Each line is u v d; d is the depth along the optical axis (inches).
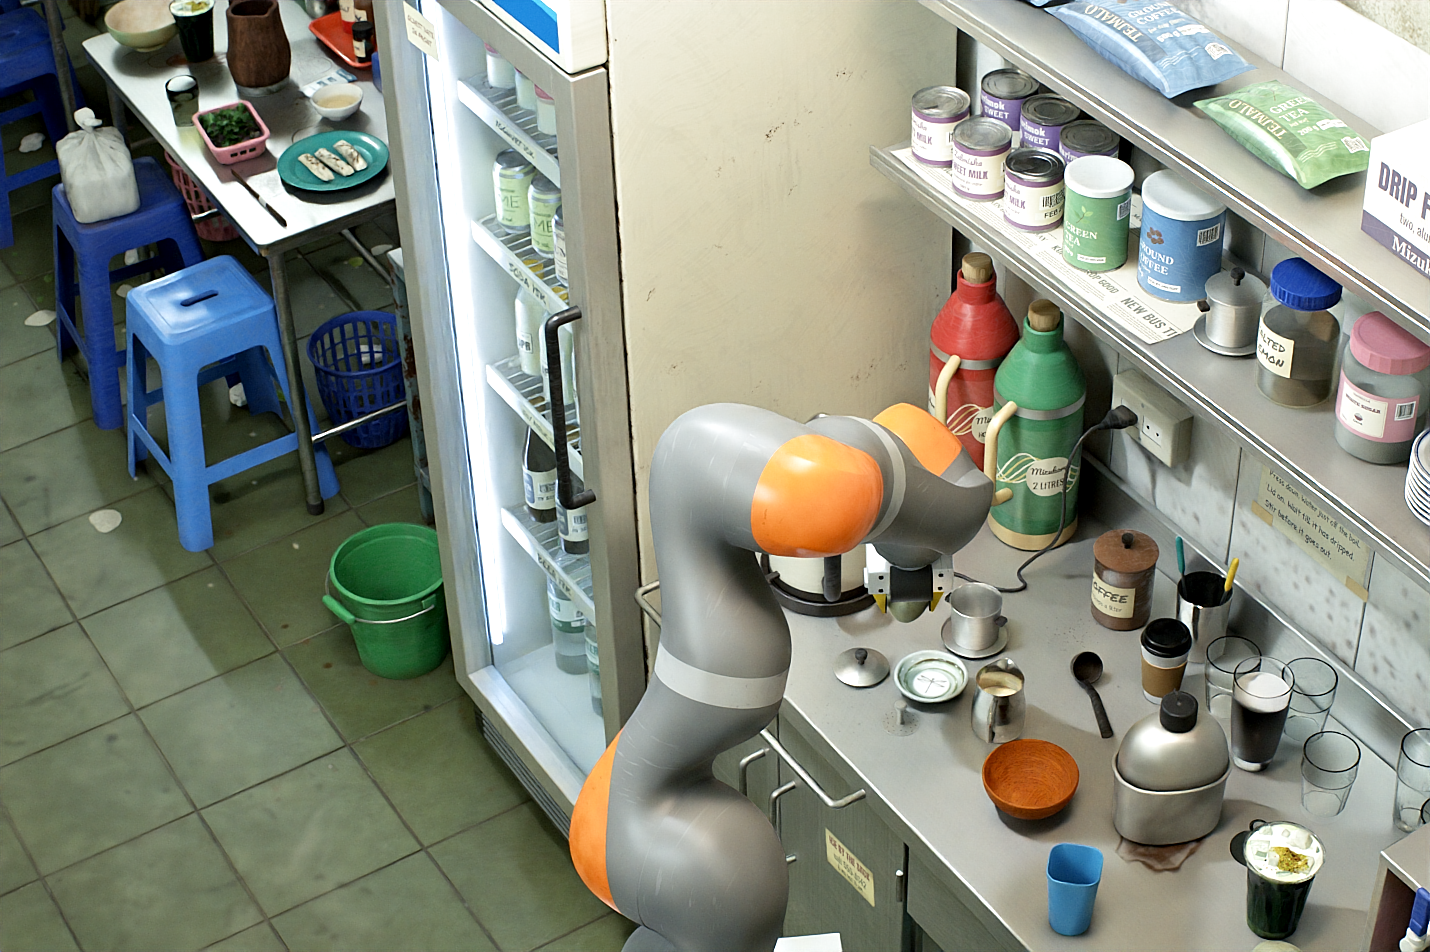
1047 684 127.38
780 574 132.42
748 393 136.05
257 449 190.70
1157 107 108.72
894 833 122.54
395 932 160.52
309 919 161.56
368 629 176.16
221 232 224.86
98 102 247.81
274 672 180.45
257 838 167.44
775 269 132.35
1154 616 131.12
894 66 129.44
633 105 121.38
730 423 96.59
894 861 123.70
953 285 143.56
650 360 130.81
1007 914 115.28
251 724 176.23
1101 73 111.21
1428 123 98.80
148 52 200.84
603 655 142.43
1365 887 115.47
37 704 178.43
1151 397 128.61
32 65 221.28
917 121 125.27
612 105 120.82
